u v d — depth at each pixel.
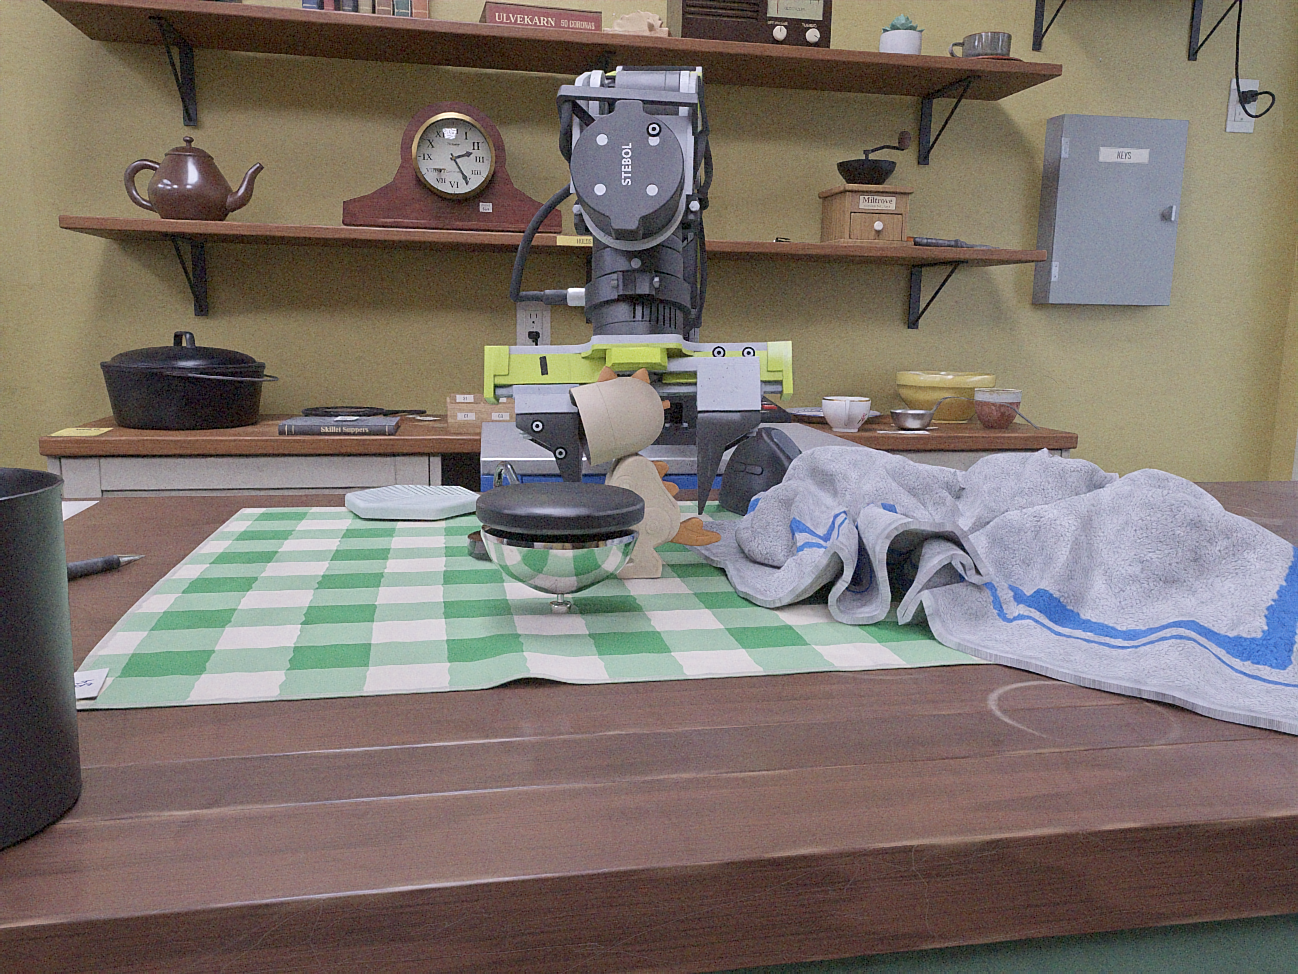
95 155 1.946
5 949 0.261
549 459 0.994
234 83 1.972
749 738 0.383
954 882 0.313
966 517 0.639
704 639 0.497
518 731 0.385
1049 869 0.319
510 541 0.493
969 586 0.525
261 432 1.750
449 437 1.753
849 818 0.323
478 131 1.907
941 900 0.313
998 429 2.035
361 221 1.886
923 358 2.335
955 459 1.959
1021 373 2.388
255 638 0.487
